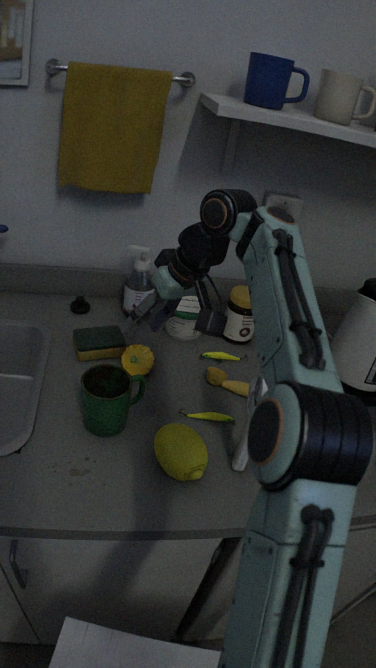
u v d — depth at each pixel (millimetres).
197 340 912
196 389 788
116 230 928
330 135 653
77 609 791
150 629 926
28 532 522
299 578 203
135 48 705
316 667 200
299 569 204
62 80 724
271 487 238
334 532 222
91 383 671
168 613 851
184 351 875
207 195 419
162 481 613
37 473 587
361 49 733
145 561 656
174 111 787
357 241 1009
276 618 201
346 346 799
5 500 540
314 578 207
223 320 439
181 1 659
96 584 705
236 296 865
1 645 1024
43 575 666
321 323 307
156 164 800
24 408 849
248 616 220
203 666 505
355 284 1088
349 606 1109
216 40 710
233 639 225
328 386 262
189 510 579
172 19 679
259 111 621
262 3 671
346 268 1054
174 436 596
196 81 755
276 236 361
